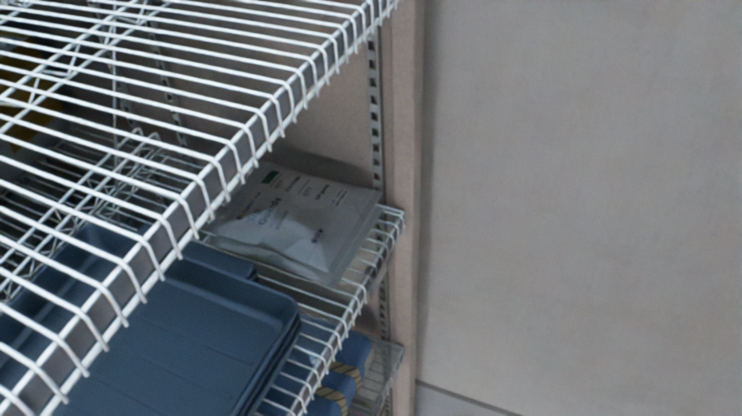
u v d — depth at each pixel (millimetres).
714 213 799
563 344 1138
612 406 1215
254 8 721
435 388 1455
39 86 912
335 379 958
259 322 662
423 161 967
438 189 995
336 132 811
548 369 1215
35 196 356
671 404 1130
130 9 809
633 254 913
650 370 1085
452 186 978
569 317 1077
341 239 745
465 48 795
